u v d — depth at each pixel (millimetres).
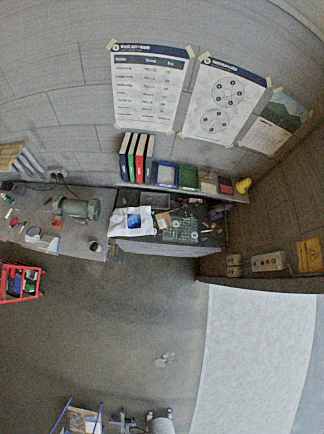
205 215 1244
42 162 913
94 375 1227
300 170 595
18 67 257
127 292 1766
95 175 1102
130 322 1624
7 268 976
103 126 666
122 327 1583
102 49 304
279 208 763
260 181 961
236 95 455
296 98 366
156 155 876
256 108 486
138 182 860
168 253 1479
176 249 1172
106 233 1126
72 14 153
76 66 348
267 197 880
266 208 885
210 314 1776
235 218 1283
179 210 1226
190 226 1186
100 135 724
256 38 215
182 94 495
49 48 241
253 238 995
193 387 1304
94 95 492
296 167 623
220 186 927
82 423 669
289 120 481
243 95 446
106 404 1026
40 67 301
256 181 1003
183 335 1634
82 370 1225
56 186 1204
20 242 966
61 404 850
